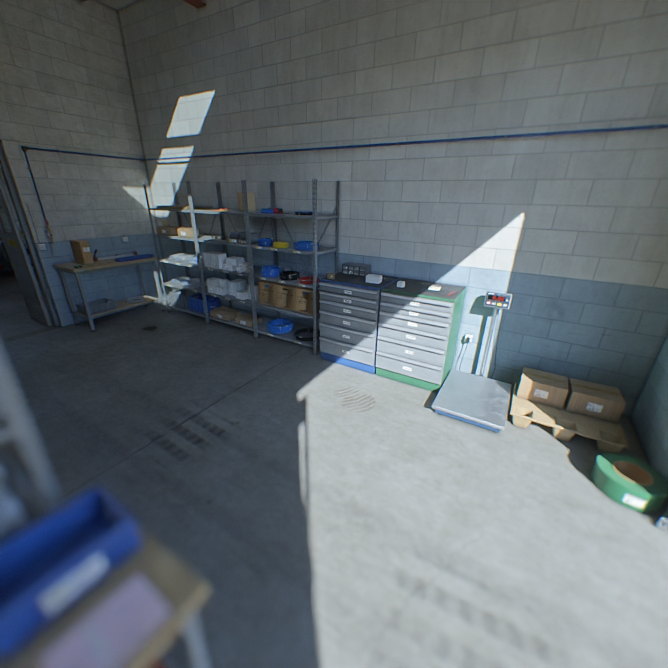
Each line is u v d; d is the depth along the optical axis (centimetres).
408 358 334.5
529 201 287.3
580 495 219.9
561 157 266.9
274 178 414.2
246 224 396.9
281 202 420.5
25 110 399.0
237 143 425.8
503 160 287.3
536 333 318.4
